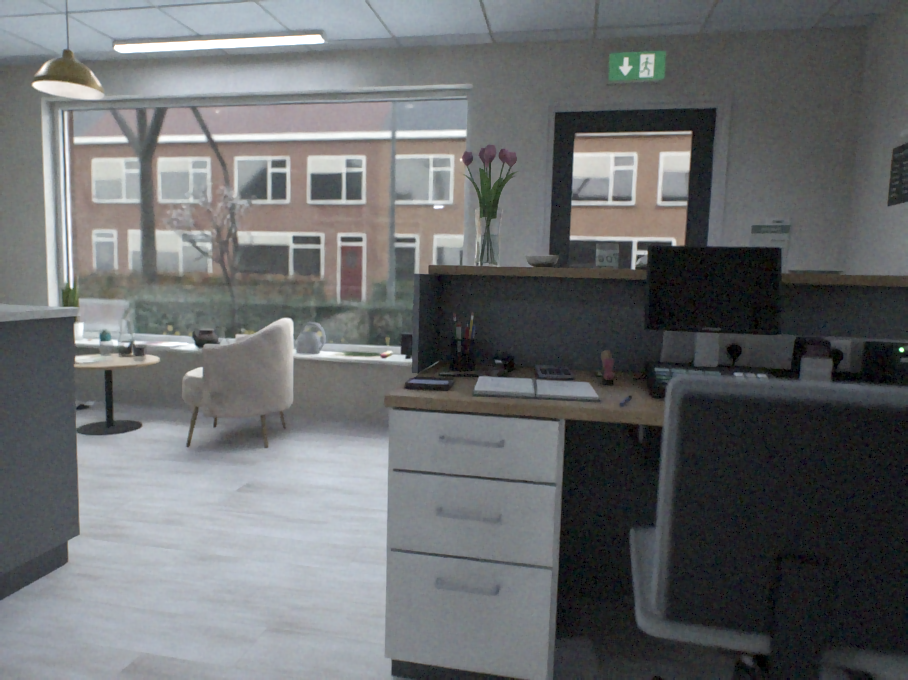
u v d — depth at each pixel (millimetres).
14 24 3868
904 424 885
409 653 1515
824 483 926
